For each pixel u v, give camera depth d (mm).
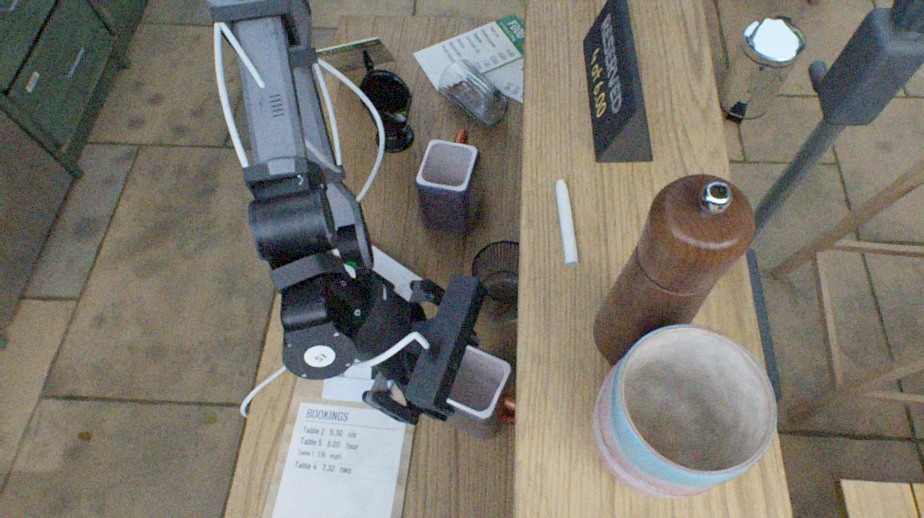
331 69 627
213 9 519
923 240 1844
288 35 569
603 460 352
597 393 397
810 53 2215
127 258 1883
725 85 2042
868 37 815
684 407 376
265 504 686
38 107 1812
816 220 1886
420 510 683
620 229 455
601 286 434
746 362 302
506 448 712
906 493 1090
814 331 1715
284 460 707
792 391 1638
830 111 903
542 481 373
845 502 1086
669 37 548
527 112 511
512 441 715
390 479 694
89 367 1720
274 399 746
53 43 1863
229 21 518
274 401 745
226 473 1576
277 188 472
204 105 2173
